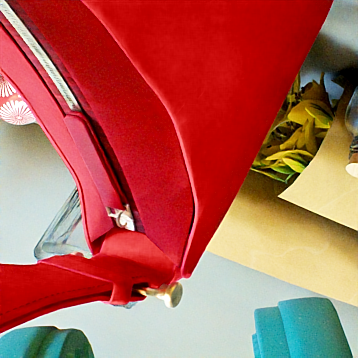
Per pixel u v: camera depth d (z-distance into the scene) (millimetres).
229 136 329
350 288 591
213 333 731
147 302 732
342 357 74
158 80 267
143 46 253
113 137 304
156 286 346
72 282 300
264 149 460
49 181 767
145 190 330
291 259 584
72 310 713
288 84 372
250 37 304
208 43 282
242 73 311
